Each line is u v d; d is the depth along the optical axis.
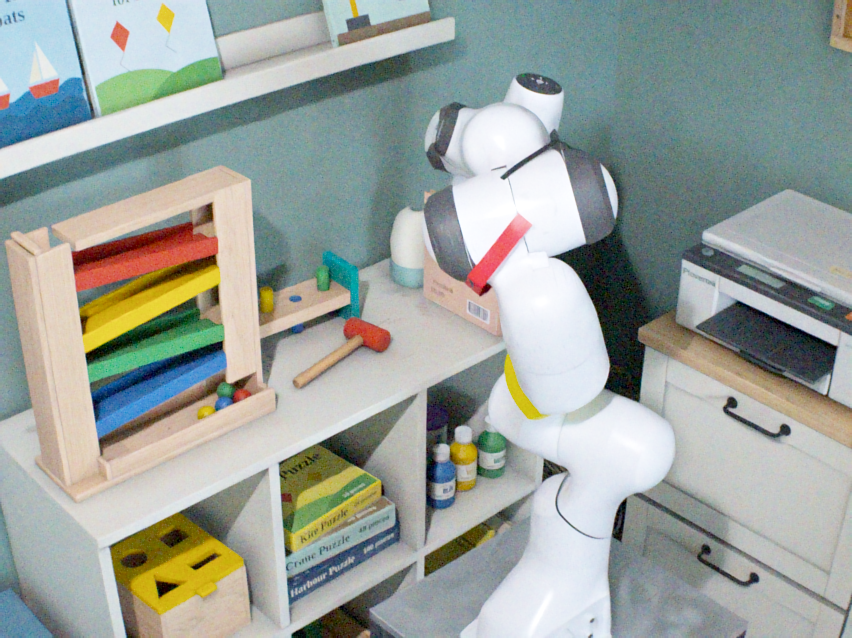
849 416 1.980
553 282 1.404
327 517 2.084
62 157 1.730
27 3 1.689
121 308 1.774
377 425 2.168
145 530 2.039
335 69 2.011
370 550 2.177
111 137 1.773
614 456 1.556
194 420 1.915
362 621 2.445
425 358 2.091
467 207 1.415
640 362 2.926
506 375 1.571
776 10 2.327
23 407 1.971
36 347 1.667
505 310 1.423
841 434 1.953
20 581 2.057
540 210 1.398
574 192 1.394
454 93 2.374
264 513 1.938
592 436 1.570
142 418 1.900
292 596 2.076
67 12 1.731
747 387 2.072
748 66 2.424
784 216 2.223
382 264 2.368
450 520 2.287
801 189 2.430
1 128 1.689
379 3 2.086
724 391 2.121
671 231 2.723
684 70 2.546
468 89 2.396
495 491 2.359
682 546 2.330
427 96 2.329
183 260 1.763
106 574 1.727
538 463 2.365
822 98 2.320
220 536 2.086
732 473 2.176
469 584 1.870
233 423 1.910
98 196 1.924
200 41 1.879
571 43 2.549
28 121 1.714
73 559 1.796
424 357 2.094
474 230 1.411
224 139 2.051
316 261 2.297
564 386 1.477
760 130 2.457
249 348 1.911
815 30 2.277
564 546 1.670
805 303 1.997
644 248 2.799
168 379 1.866
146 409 1.817
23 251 1.604
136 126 1.796
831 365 2.003
